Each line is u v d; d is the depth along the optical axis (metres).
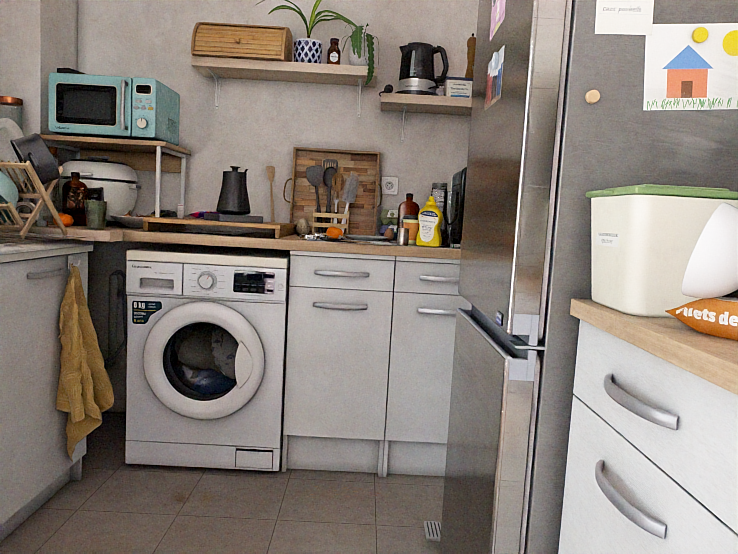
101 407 2.232
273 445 2.399
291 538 1.954
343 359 2.385
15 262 1.746
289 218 2.942
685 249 0.863
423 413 2.410
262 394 2.377
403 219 2.500
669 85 1.048
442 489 2.371
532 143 1.058
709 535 0.646
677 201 0.851
